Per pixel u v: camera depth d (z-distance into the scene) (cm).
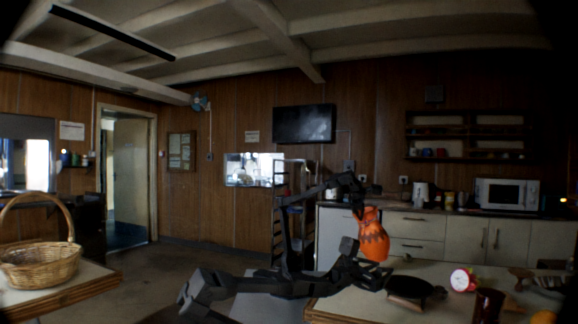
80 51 234.9
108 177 551.7
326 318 83.9
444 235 214.6
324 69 306.7
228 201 367.4
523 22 177.4
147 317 203.3
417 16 175.1
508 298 81.7
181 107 394.8
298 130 312.4
